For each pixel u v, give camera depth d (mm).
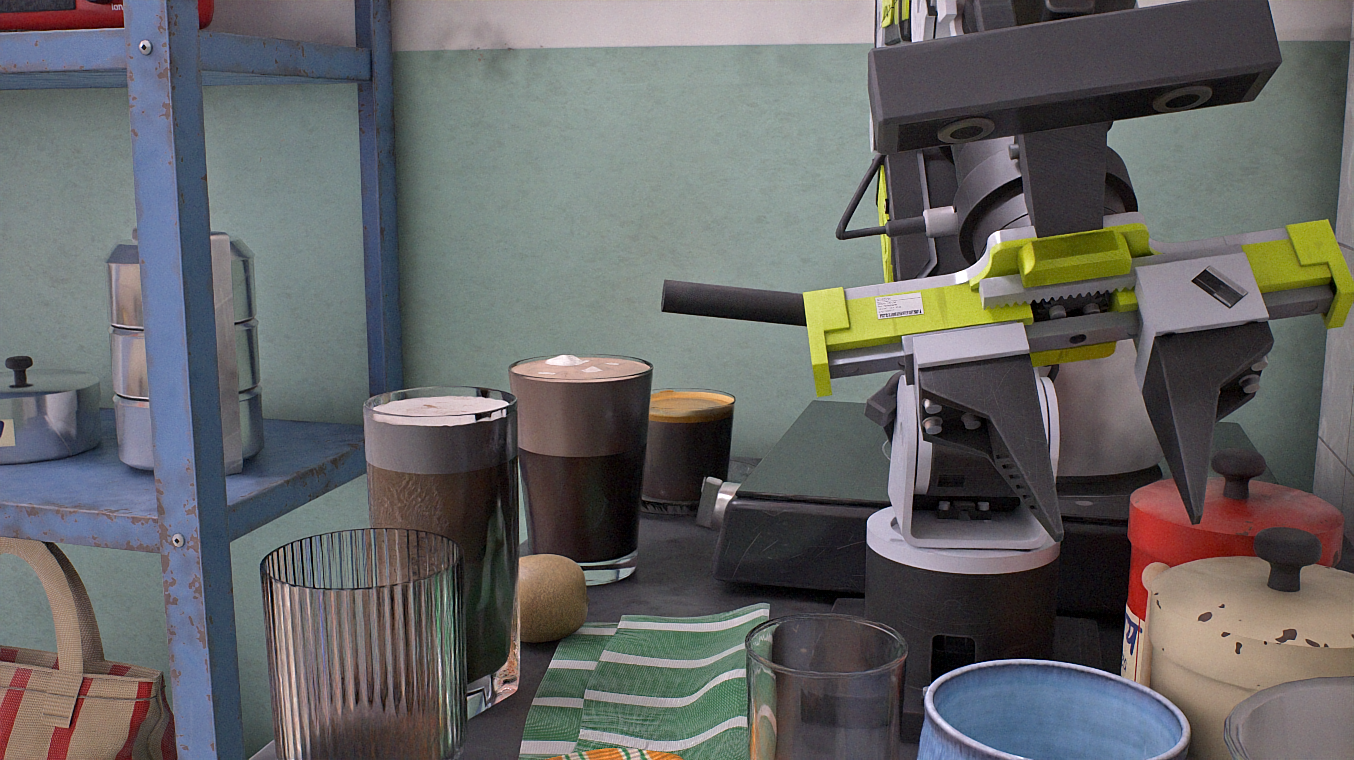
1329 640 413
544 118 1150
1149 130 1024
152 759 1163
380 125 1149
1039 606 621
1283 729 348
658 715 625
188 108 886
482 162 1172
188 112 886
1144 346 452
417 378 1226
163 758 1179
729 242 1127
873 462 852
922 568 615
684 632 726
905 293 473
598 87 1133
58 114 1278
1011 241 452
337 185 1213
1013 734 476
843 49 1074
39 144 1290
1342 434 933
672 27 1108
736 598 791
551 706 633
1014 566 608
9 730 1138
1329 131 990
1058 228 449
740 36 1095
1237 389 453
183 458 916
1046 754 476
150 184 884
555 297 1176
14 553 1157
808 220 1106
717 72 1104
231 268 1036
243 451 1064
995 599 609
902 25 635
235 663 972
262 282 1251
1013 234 453
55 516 959
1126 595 730
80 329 1315
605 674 670
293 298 1245
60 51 889
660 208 1137
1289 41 987
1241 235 463
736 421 1153
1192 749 441
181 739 959
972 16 469
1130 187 473
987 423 459
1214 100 418
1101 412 789
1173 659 444
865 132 1081
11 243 1319
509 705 643
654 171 1133
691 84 1111
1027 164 439
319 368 1251
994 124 419
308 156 1215
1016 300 457
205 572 931
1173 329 434
